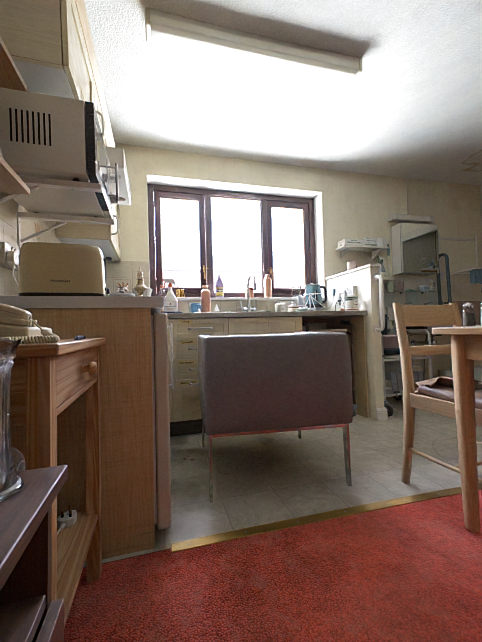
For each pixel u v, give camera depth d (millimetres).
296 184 3083
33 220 1574
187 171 2803
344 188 3225
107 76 1974
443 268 3530
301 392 1418
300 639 769
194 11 1595
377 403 2483
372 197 3311
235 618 826
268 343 1409
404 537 1118
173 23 1600
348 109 2325
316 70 1869
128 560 1042
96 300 1061
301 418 1419
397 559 1016
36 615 427
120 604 879
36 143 1056
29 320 550
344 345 1469
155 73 1957
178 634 789
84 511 983
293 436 2152
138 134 2542
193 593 905
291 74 1992
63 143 1078
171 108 2259
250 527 1184
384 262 3328
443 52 1884
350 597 880
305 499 1367
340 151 2868
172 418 2128
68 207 1377
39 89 1168
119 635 793
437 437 2077
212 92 2119
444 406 1282
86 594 917
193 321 2184
